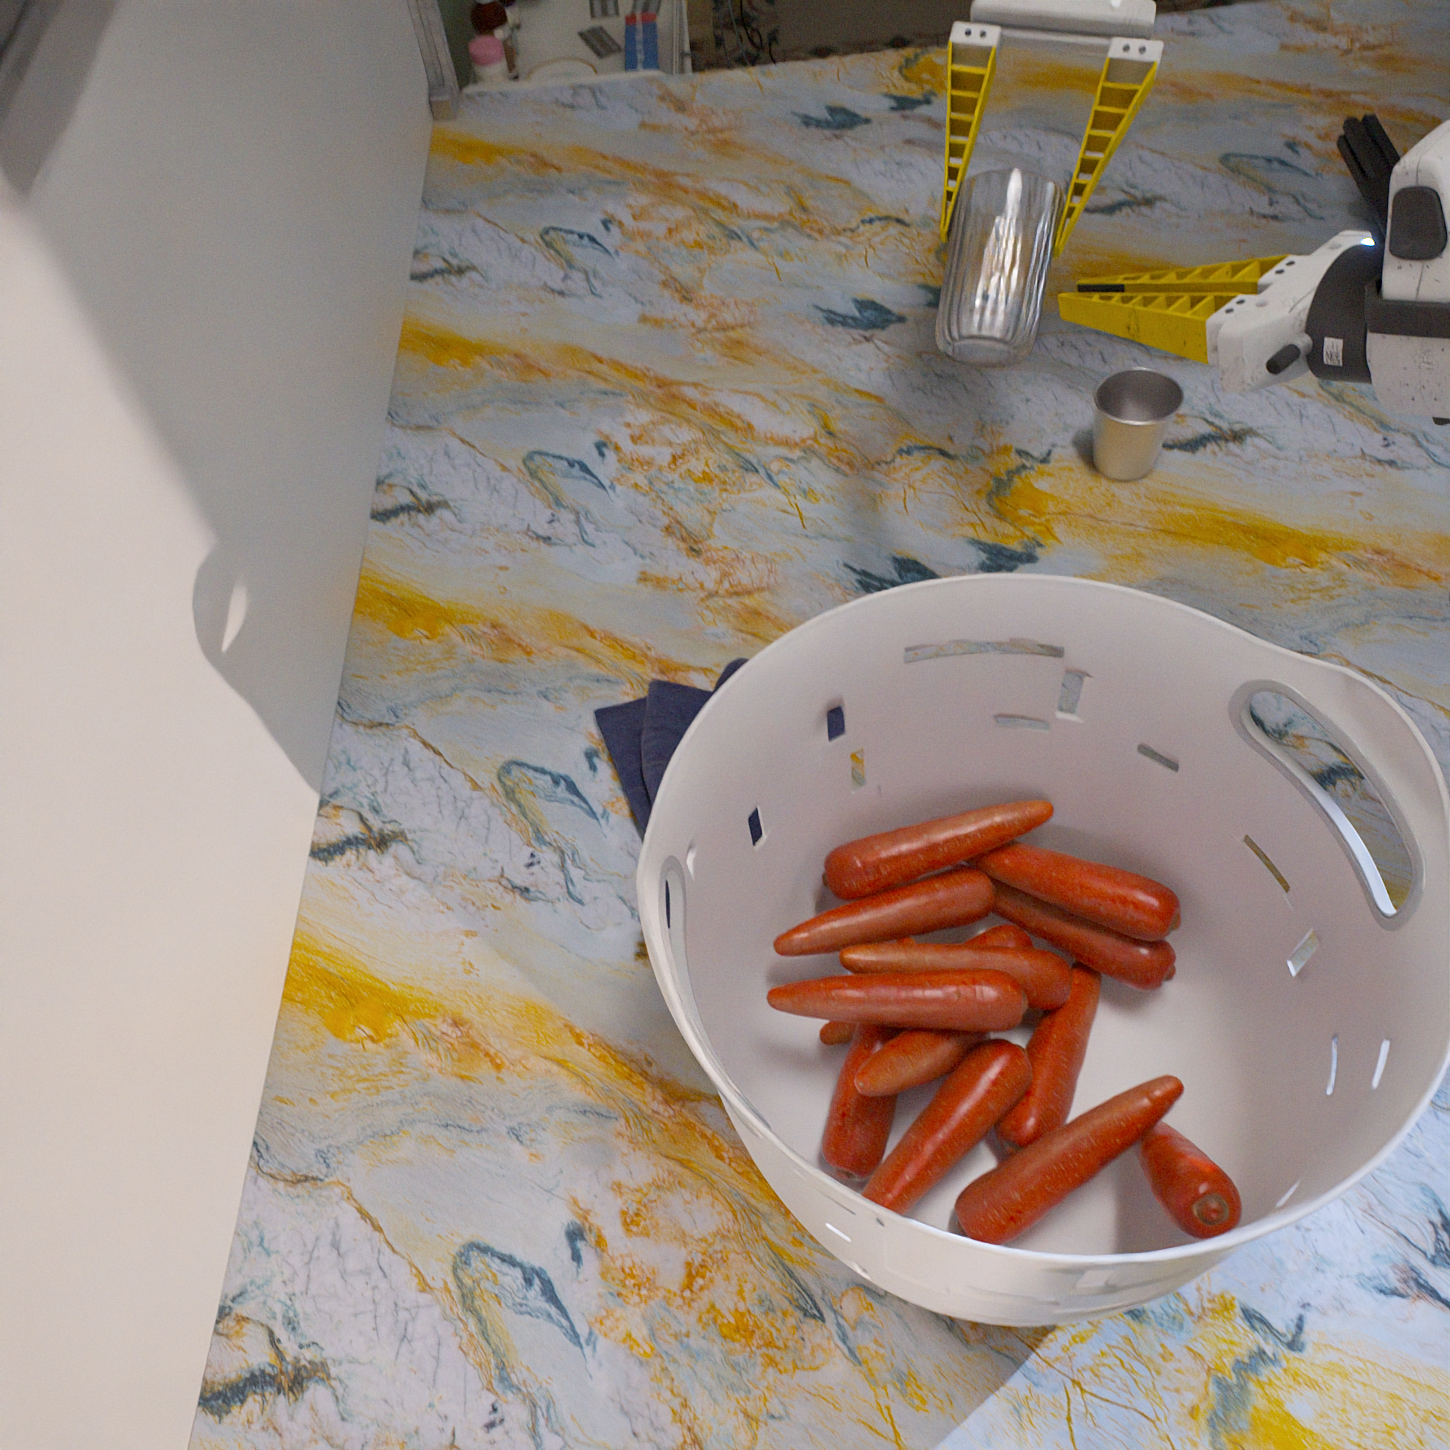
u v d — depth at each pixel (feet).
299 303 3.615
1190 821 2.666
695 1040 1.895
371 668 3.702
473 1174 2.818
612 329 4.543
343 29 4.285
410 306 4.707
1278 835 2.456
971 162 4.953
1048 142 4.982
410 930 3.185
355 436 4.001
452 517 4.046
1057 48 2.796
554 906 3.192
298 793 3.299
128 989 2.418
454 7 6.866
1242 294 2.347
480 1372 2.591
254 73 3.456
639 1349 2.591
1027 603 2.475
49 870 2.195
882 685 2.602
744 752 2.455
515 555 3.927
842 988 2.616
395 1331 2.649
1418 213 1.930
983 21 2.803
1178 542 3.743
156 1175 2.482
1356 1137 1.919
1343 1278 2.581
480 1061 2.969
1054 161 4.907
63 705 2.272
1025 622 2.505
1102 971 2.835
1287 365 2.143
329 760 3.517
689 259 4.748
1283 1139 2.419
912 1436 2.471
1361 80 5.010
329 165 3.997
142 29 2.840
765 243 4.768
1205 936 2.773
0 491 2.149
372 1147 2.873
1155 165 4.832
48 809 2.204
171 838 2.617
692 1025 1.988
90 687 2.362
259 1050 2.964
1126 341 4.278
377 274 4.399
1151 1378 2.500
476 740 3.518
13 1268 2.051
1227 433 3.987
